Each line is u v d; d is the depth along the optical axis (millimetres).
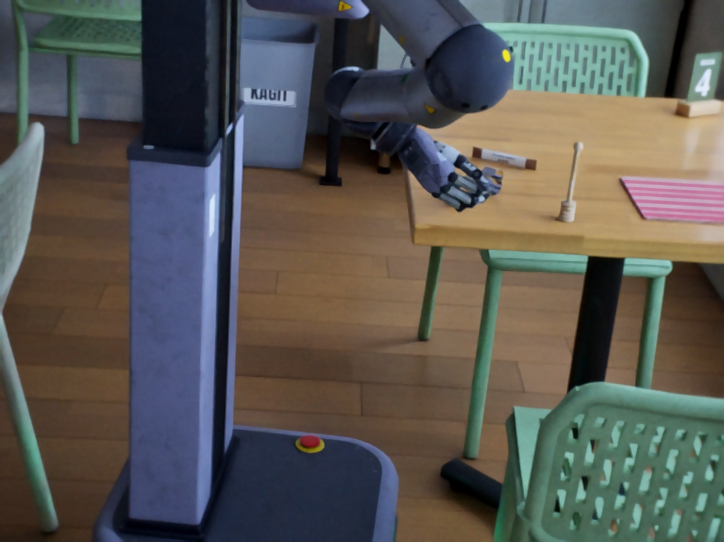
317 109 4372
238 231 1890
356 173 4060
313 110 4364
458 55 1271
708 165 1958
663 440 1260
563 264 2375
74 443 2483
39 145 1901
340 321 3059
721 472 1274
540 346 3013
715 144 2062
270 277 3267
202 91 1571
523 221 1683
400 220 3707
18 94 3568
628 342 3069
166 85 1572
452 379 2829
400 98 1400
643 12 3810
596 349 2087
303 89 3925
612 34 2729
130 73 4318
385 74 1457
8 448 2454
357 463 2031
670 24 3826
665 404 1229
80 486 2352
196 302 1676
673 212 1743
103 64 4305
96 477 2381
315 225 3622
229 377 1953
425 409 2698
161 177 1608
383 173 4069
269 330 2987
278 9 1591
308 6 1572
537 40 2740
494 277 2390
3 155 3967
